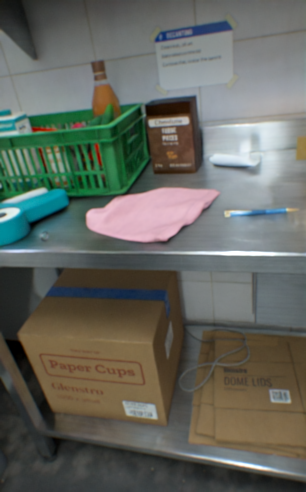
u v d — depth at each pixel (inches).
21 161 37.24
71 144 31.84
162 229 25.62
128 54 39.12
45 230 29.36
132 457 47.07
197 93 39.54
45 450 46.50
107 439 41.53
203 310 56.25
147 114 34.88
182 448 39.41
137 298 41.05
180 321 50.60
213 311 55.85
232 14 34.93
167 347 41.48
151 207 29.02
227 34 35.87
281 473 36.15
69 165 33.06
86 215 30.88
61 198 31.97
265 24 34.72
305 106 37.66
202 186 33.00
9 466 48.33
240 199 29.29
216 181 33.61
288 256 21.57
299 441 37.34
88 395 42.04
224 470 44.12
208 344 51.62
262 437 38.23
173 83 39.53
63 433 42.98
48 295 44.07
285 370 45.15
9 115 35.60
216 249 23.04
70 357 38.94
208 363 47.52
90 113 41.38
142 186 35.25
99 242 26.16
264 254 21.92
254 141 39.52
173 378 45.33
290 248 21.95
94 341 36.53
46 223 30.59
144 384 38.52
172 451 39.28
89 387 41.09
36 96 44.21
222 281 52.37
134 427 42.36
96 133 30.78
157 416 41.15
